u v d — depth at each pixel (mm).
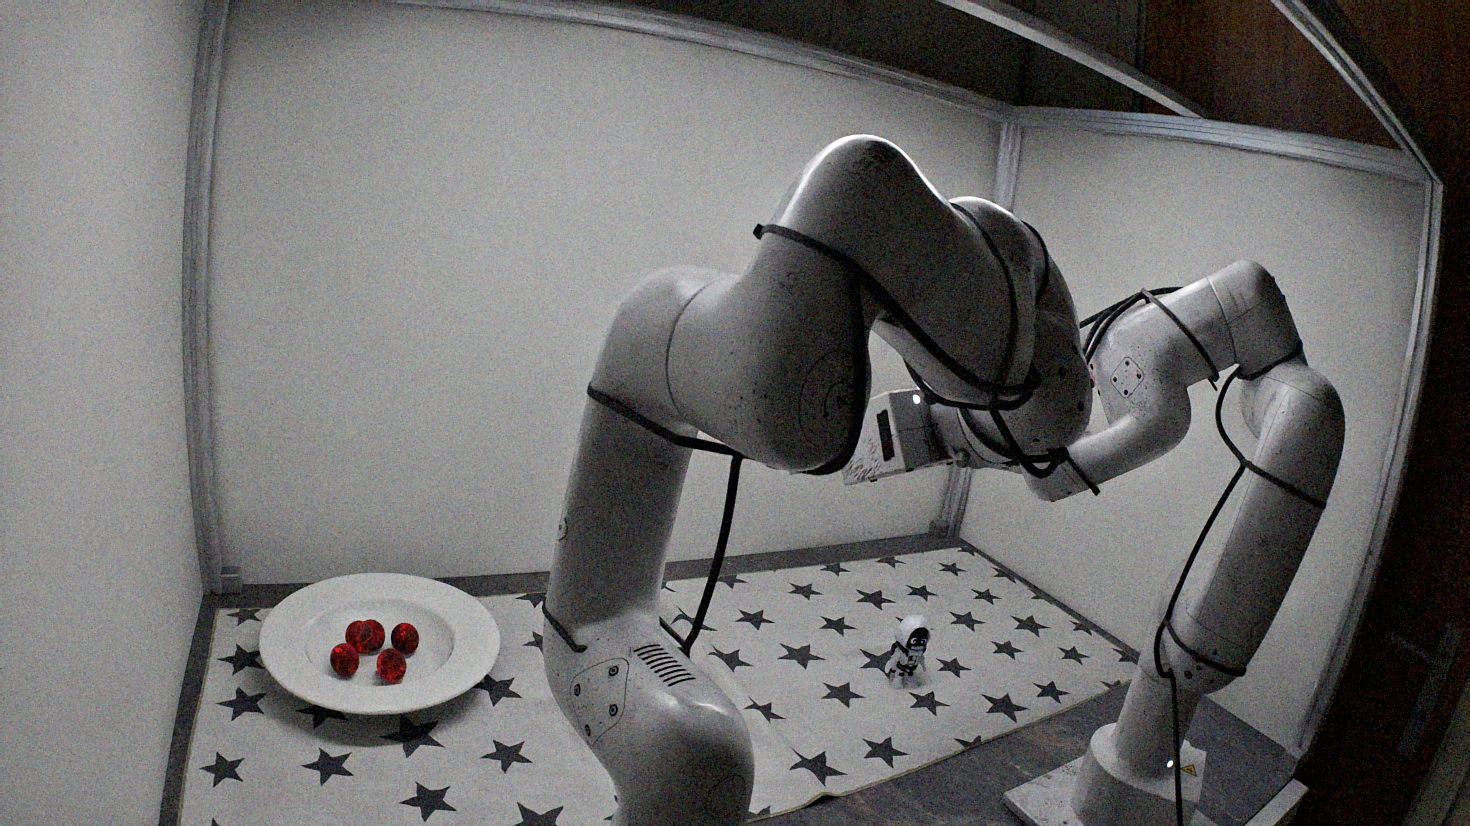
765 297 370
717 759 393
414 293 989
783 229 375
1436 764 739
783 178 1184
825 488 1370
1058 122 1220
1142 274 1118
